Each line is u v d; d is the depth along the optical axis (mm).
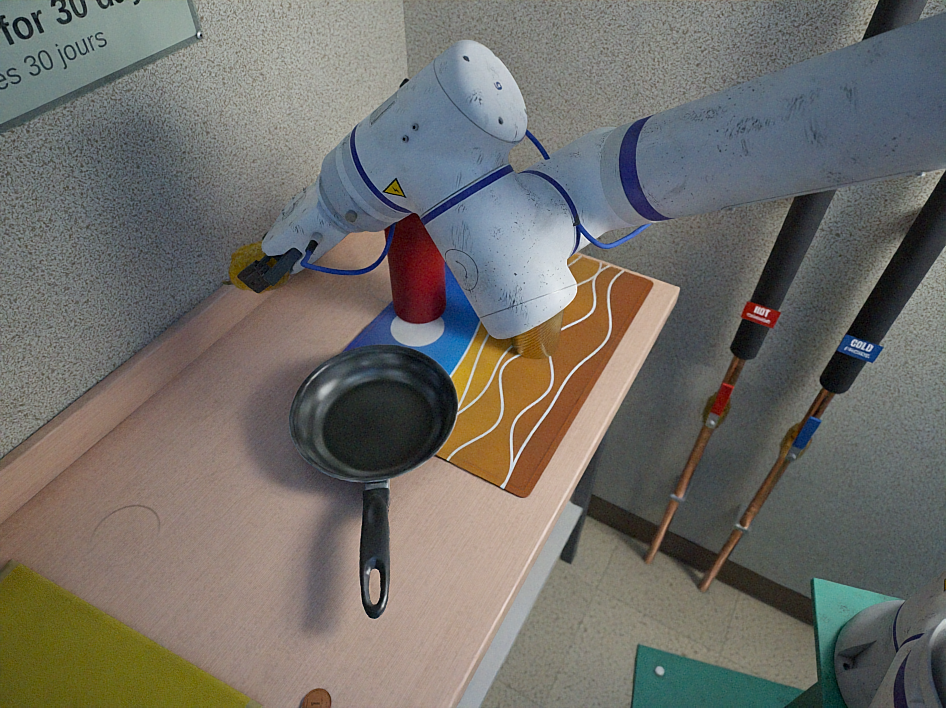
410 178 582
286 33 838
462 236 581
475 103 526
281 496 743
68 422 746
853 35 746
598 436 800
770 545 1418
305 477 760
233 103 806
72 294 713
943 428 1014
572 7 889
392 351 843
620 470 1524
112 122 679
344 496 743
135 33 662
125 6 643
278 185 930
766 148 481
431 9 1002
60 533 713
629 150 584
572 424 811
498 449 782
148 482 756
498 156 572
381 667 617
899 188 825
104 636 633
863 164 444
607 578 1601
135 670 611
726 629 1516
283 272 686
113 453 784
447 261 613
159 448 789
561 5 895
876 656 744
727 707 1393
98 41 633
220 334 912
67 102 632
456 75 524
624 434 1430
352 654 625
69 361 741
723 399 1104
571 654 1480
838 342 1012
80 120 649
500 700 1415
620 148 594
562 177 621
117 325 780
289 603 659
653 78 895
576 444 790
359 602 659
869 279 921
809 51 779
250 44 795
